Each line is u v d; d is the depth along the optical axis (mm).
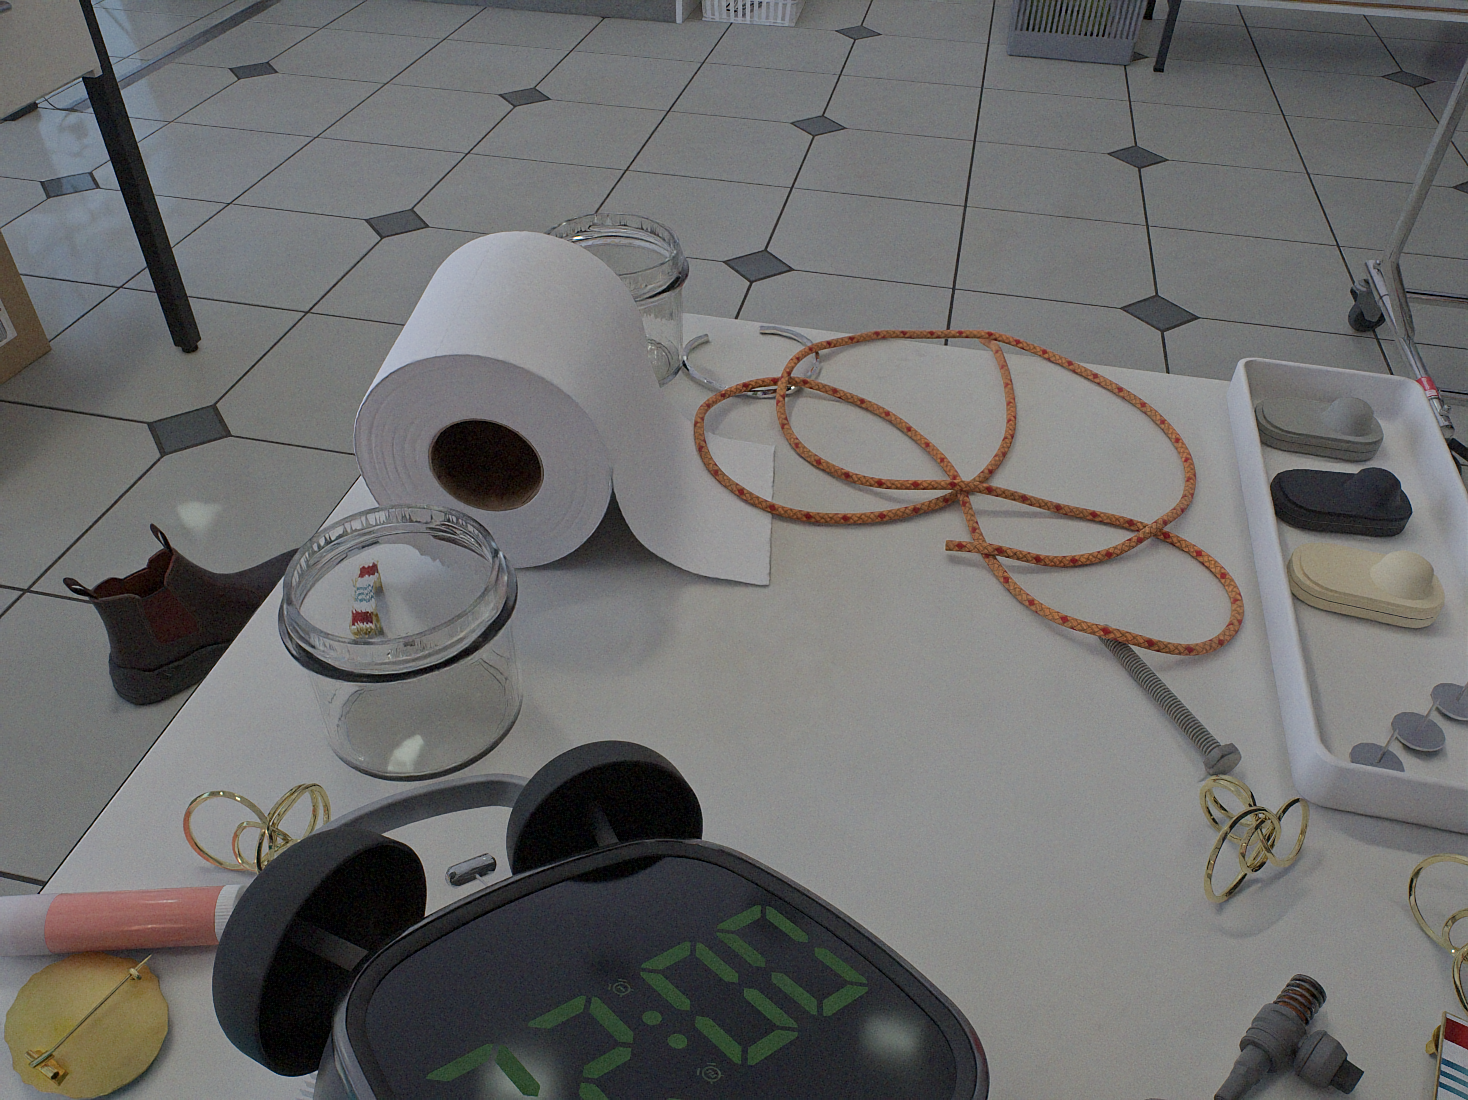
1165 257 2395
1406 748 368
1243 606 416
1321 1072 280
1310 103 3109
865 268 2335
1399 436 500
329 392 1957
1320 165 2783
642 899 261
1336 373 507
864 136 2876
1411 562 407
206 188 2577
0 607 1546
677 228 2461
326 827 279
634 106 3009
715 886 269
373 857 265
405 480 405
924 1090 216
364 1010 219
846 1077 217
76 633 1511
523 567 429
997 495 456
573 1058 214
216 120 2887
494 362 370
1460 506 439
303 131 2842
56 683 1444
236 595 1449
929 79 3205
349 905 268
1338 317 2212
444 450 412
